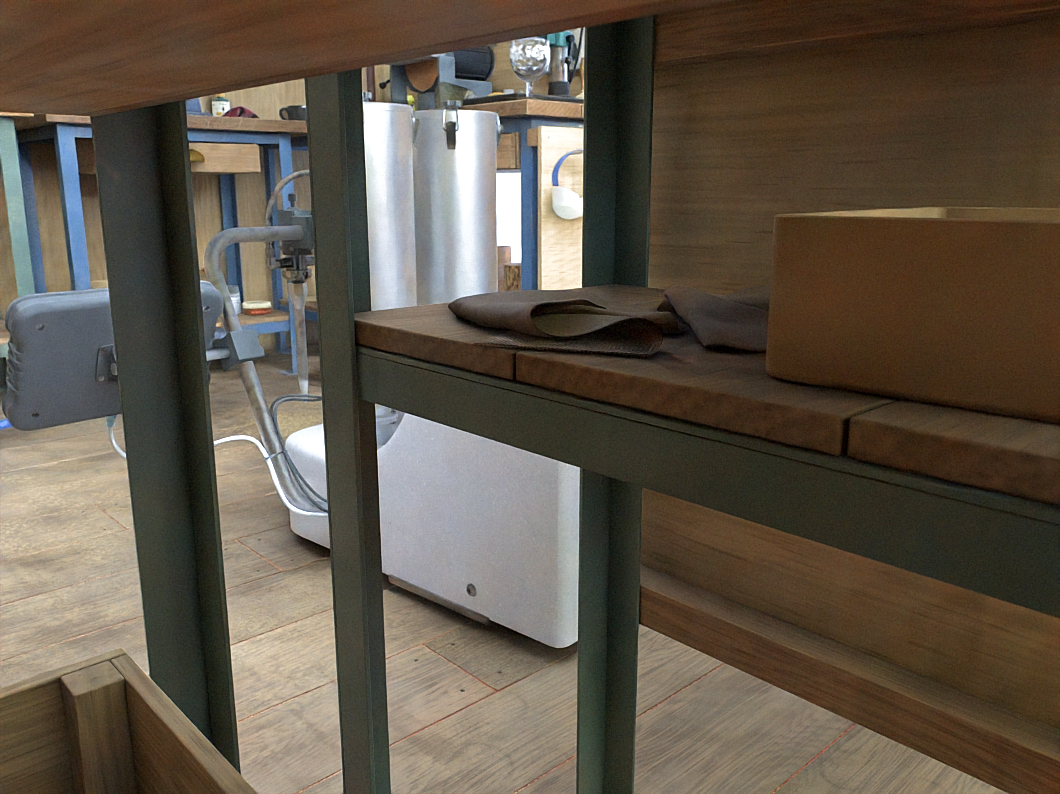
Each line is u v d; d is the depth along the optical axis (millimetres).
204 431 539
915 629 649
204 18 211
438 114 1440
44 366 1155
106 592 1328
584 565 796
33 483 1821
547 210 2134
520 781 903
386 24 219
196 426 548
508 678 1093
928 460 299
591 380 409
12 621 1240
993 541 284
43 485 1808
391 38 240
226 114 2769
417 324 535
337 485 589
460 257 1494
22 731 401
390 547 1311
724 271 725
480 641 1182
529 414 441
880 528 311
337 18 211
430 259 1503
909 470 305
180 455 565
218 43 247
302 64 290
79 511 1662
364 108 1301
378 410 1459
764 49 640
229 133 2616
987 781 589
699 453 366
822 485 326
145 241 529
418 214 1502
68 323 1144
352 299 545
